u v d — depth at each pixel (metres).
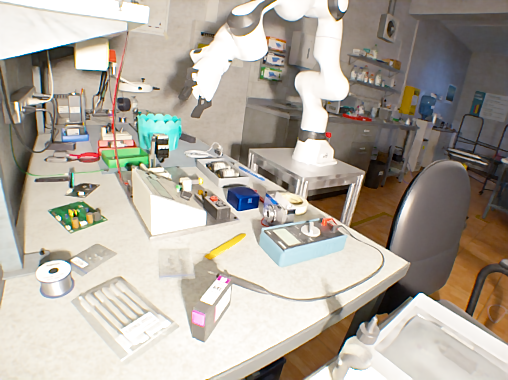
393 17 3.410
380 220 2.767
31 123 1.176
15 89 0.818
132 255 0.501
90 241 0.514
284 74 2.870
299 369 1.147
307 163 1.228
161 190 0.582
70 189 0.686
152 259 0.502
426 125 4.623
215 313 0.366
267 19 2.514
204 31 2.145
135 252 0.511
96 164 0.898
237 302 0.438
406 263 0.607
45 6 0.301
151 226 0.548
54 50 1.072
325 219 0.638
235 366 0.329
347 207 1.326
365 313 0.650
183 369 0.312
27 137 1.022
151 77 2.119
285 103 3.009
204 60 0.795
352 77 3.346
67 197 0.657
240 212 0.735
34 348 0.290
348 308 0.469
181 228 0.592
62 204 0.621
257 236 0.637
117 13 0.352
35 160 0.848
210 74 0.805
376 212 2.946
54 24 0.326
